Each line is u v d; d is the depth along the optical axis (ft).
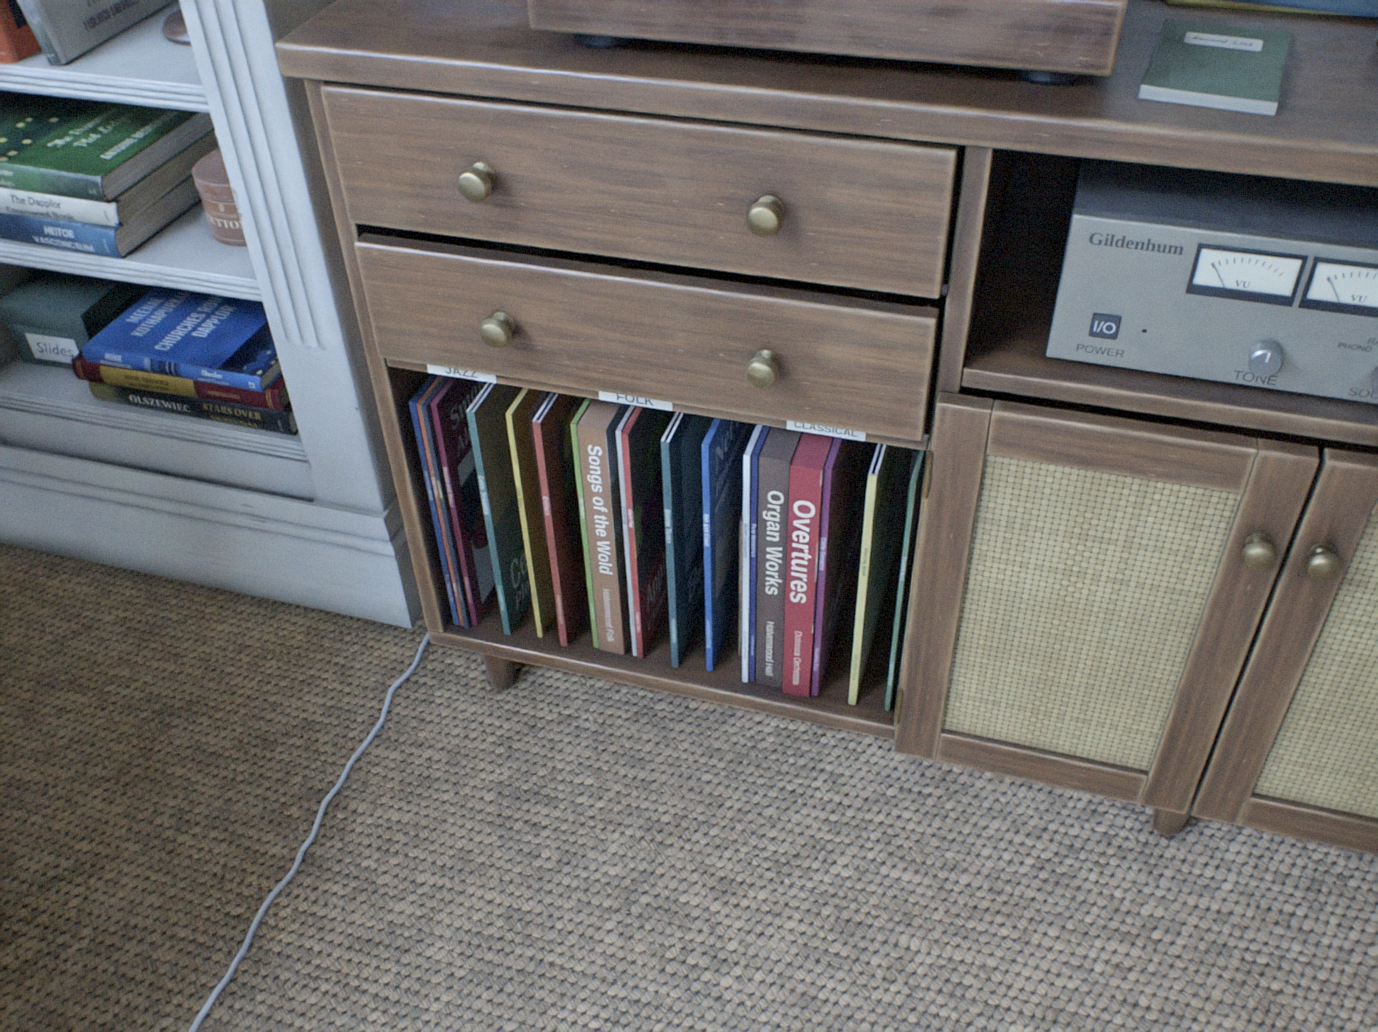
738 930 4.273
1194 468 3.335
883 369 3.433
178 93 4.131
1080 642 3.866
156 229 4.826
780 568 4.186
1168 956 4.166
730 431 4.225
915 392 3.450
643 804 4.672
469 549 4.626
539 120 3.256
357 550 5.182
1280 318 3.151
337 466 5.003
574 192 3.361
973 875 4.413
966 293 3.277
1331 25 3.260
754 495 4.018
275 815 4.672
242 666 5.242
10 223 4.736
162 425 5.192
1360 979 4.090
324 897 4.406
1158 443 3.318
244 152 4.186
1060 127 2.886
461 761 4.842
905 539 3.947
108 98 4.213
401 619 5.366
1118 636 3.807
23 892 4.449
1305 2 3.323
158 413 5.198
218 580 5.565
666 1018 4.044
